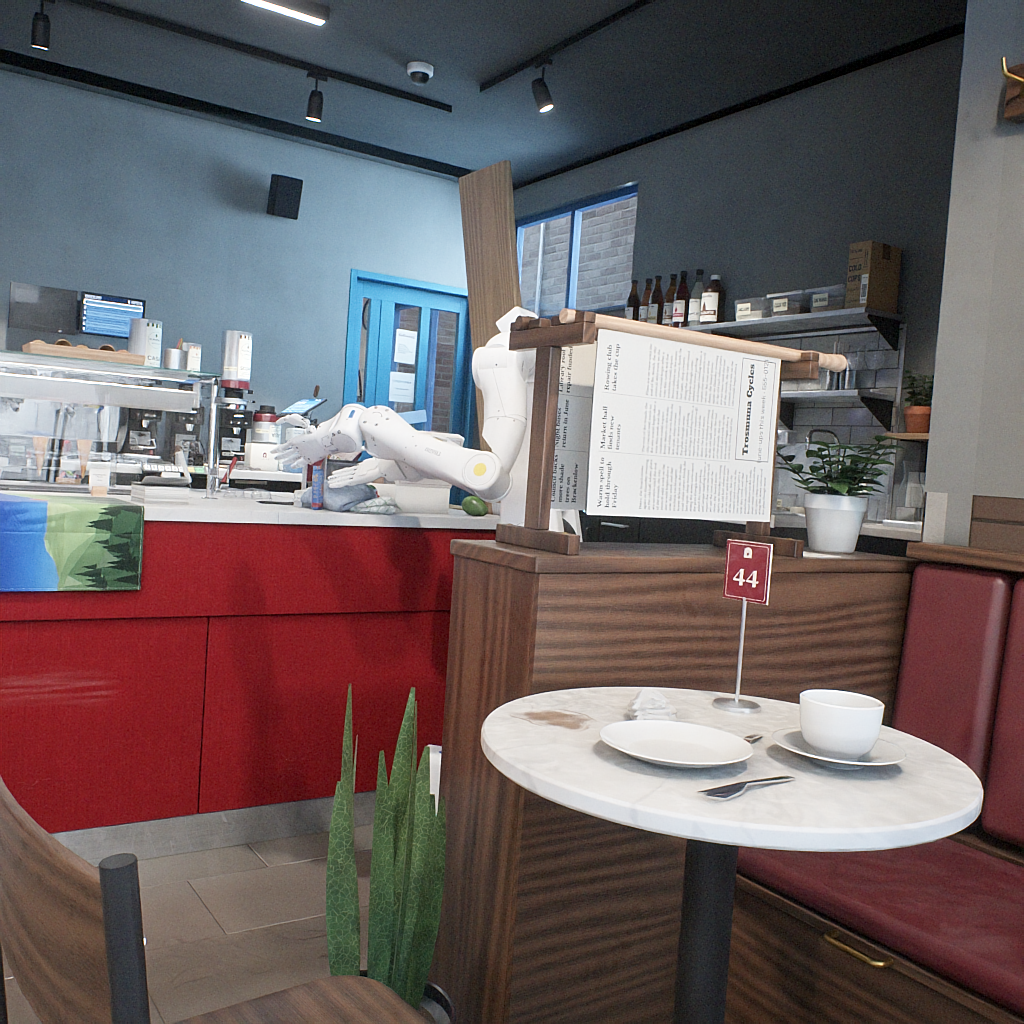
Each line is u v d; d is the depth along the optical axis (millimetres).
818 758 1065
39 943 699
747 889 1588
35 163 5002
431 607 2887
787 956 1533
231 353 5267
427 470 2186
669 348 1593
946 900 1454
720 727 1240
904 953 1357
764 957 1570
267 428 5367
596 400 1521
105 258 5214
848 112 4240
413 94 4838
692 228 5014
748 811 931
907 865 1580
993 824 1680
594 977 1536
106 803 2445
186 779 2548
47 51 4617
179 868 2472
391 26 4095
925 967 1339
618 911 1553
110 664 2425
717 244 4864
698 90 4546
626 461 1561
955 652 1772
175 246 5401
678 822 911
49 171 5039
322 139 5634
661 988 1617
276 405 5776
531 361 2293
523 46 4201
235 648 2592
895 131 4044
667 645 1566
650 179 5293
